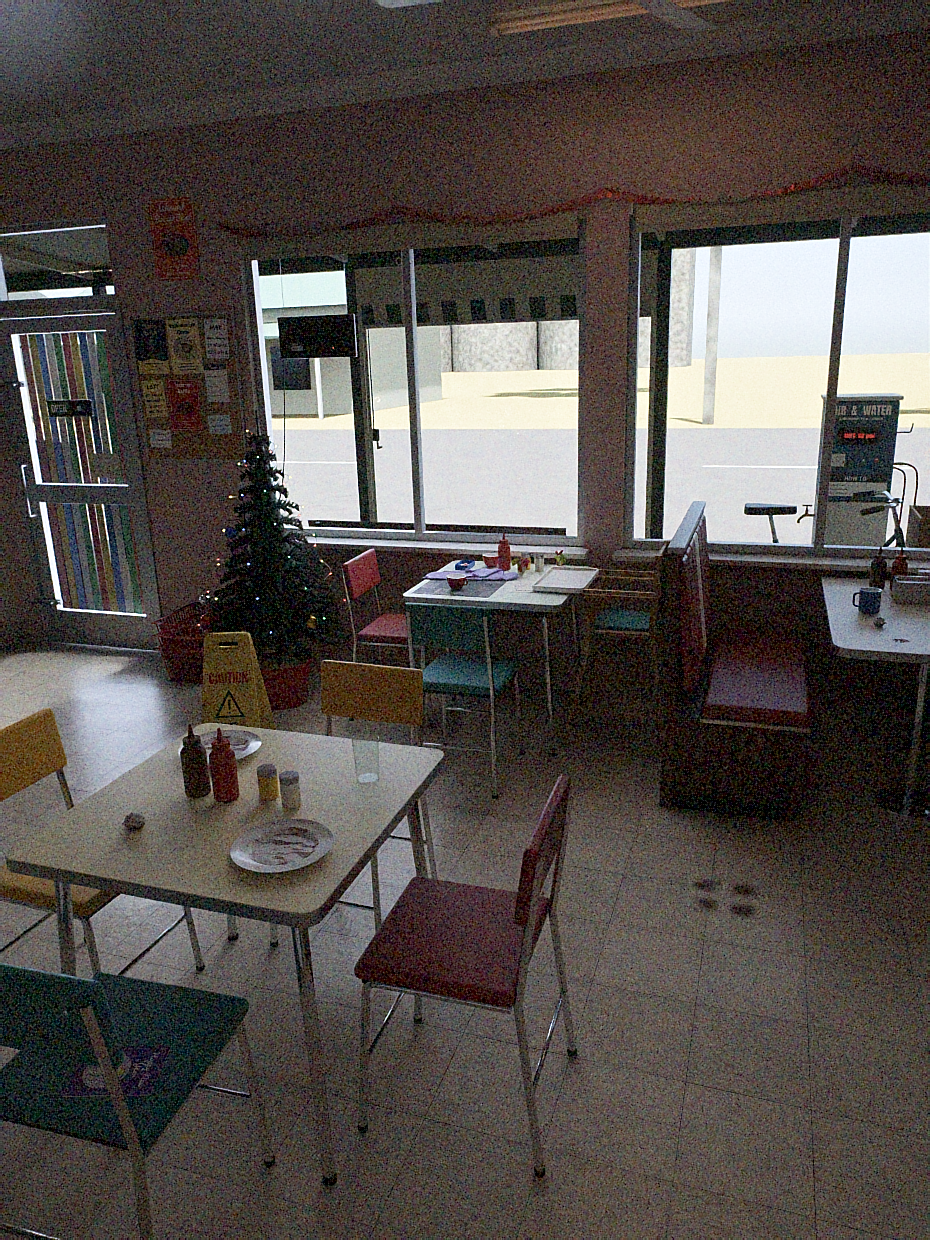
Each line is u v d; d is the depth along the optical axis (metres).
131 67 4.082
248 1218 1.952
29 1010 1.512
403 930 2.145
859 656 3.204
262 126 4.588
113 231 5.029
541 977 2.674
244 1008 1.921
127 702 4.949
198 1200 1.998
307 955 1.903
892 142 3.750
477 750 3.742
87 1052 1.519
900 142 3.741
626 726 4.429
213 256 4.878
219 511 5.330
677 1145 2.097
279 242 4.690
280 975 2.718
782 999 2.553
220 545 5.396
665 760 3.579
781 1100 2.213
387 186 4.471
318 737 2.601
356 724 4.555
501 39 3.869
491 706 3.684
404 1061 2.372
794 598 4.405
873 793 3.698
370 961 2.039
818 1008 2.515
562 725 4.465
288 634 4.487
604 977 2.666
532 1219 1.930
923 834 3.380
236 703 4.064
